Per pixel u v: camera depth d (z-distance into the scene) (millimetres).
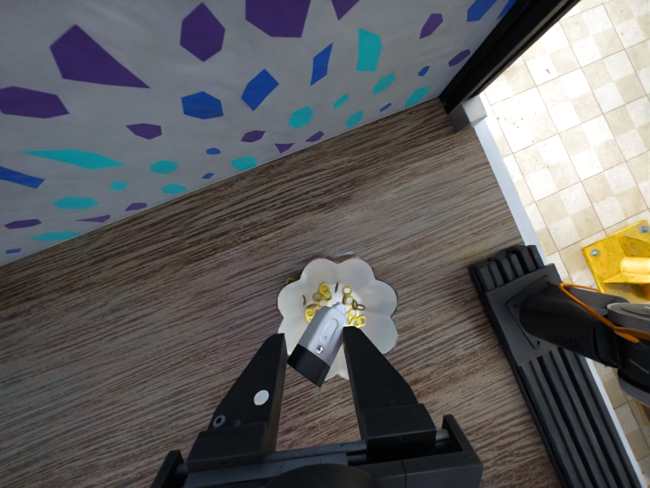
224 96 200
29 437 333
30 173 197
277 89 218
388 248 366
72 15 113
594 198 1162
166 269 351
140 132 201
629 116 1190
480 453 357
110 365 341
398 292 363
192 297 351
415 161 374
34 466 331
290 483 78
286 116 265
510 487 356
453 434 101
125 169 242
